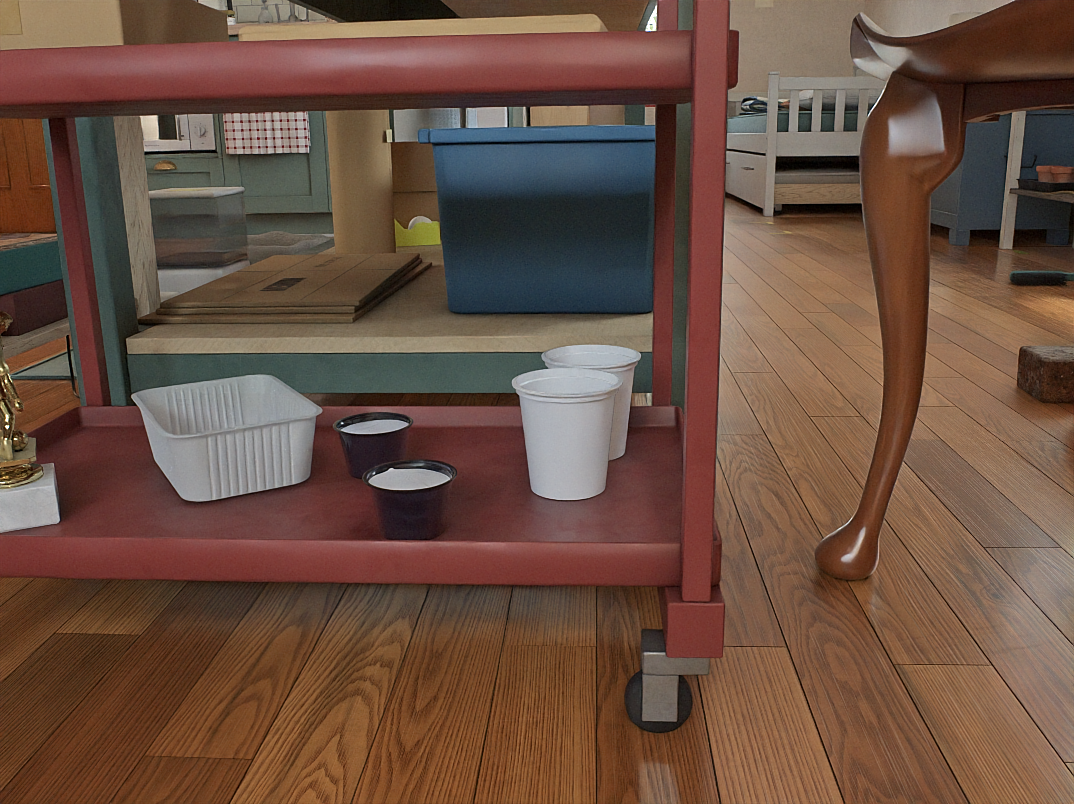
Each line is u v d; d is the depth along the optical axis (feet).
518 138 3.993
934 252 11.475
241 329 4.036
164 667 2.715
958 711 2.445
